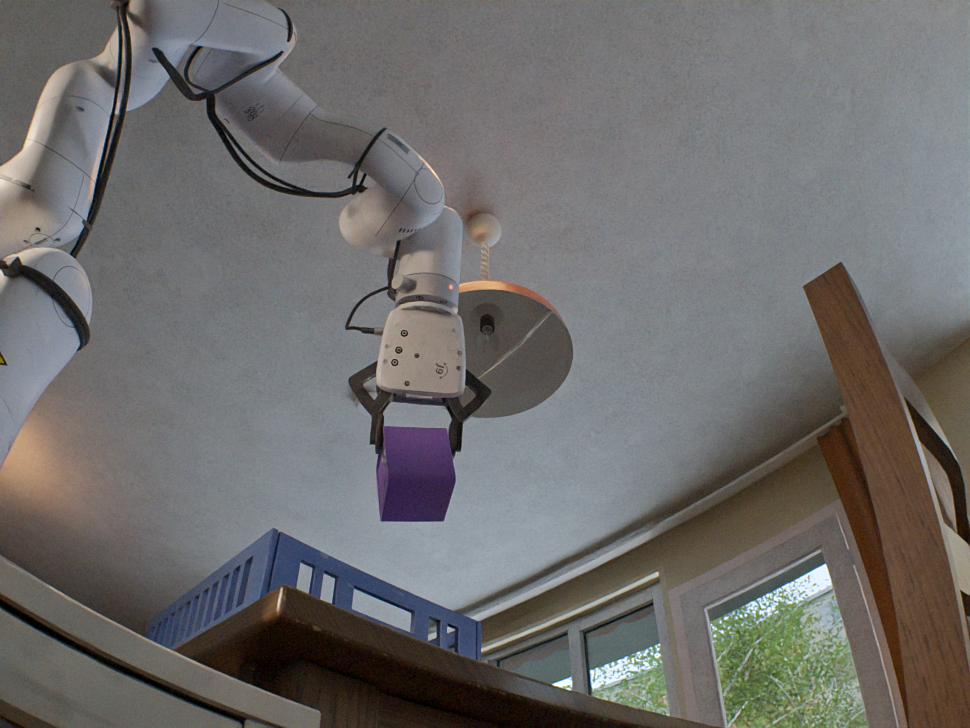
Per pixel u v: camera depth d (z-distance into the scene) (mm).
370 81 1719
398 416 2662
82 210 465
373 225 725
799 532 2639
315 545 3362
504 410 1752
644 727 516
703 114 1761
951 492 424
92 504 3211
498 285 1478
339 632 360
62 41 1522
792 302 2238
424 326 739
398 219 703
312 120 658
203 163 1877
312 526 3235
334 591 752
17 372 368
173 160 1861
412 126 1821
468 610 3864
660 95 1730
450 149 1874
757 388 2548
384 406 738
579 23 1591
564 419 2671
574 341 2386
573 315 2303
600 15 1570
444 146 1867
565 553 3394
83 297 443
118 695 195
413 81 1722
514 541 3304
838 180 1872
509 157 1891
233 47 541
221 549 3444
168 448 2836
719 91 1704
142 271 2155
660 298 2245
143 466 2941
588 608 3445
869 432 303
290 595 350
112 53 506
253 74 600
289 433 2743
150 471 2966
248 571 742
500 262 2154
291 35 585
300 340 2387
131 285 2196
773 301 2238
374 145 659
